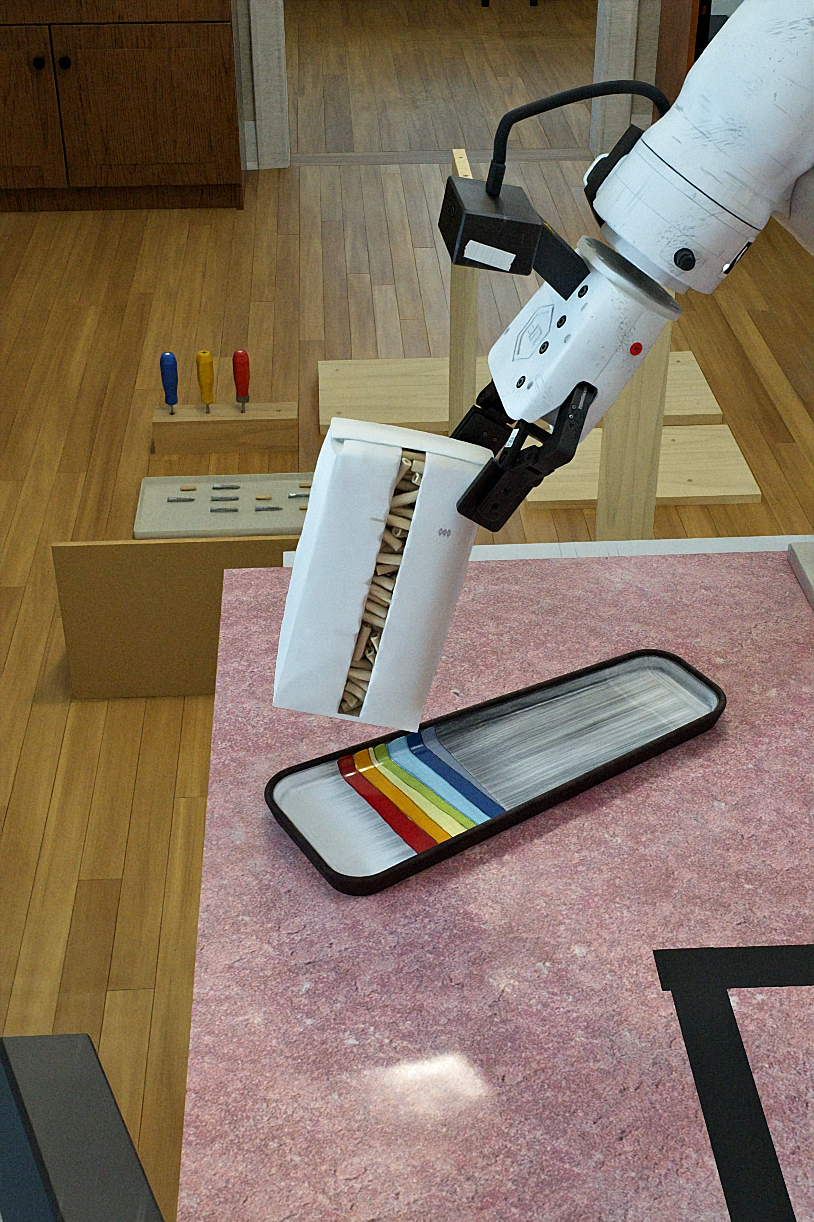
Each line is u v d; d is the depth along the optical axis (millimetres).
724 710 1180
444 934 987
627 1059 904
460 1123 867
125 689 2374
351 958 970
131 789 2203
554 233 909
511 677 1216
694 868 1037
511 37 5735
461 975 958
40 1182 368
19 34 3899
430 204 4229
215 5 3888
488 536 2778
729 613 1290
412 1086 888
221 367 3368
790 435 3099
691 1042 914
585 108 4979
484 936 986
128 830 2132
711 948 976
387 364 3327
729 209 871
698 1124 866
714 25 3998
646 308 900
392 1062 903
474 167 4490
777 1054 907
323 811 1076
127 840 2117
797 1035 919
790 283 3758
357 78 5277
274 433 3025
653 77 4422
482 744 1137
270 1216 818
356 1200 826
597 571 1344
